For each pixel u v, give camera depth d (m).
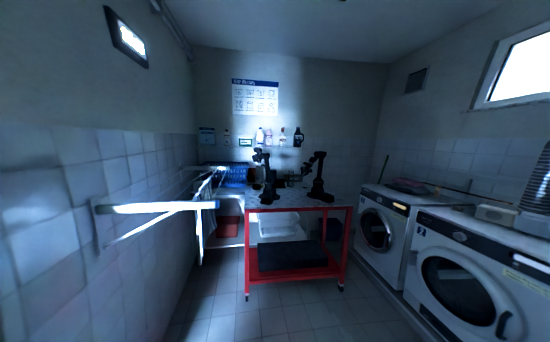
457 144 1.732
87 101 0.721
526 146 1.392
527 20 1.445
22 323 0.553
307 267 1.753
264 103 2.320
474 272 1.105
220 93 2.216
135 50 0.985
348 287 1.829
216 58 2.129
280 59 2.241
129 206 0.735
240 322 1.470
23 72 0.551
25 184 0.533
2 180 0.495
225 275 1.923
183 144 1.742
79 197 0.671
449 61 1.826
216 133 2.313
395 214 1.628
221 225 2.153
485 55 1.605
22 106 0.541
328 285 1.839
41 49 0.597
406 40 1.940
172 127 1.500
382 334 1.445
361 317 1.552
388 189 1.893
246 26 1.697
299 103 2.398
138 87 1.042
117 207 0.729
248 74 2.220
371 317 1.559
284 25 1.665
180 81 1.724
